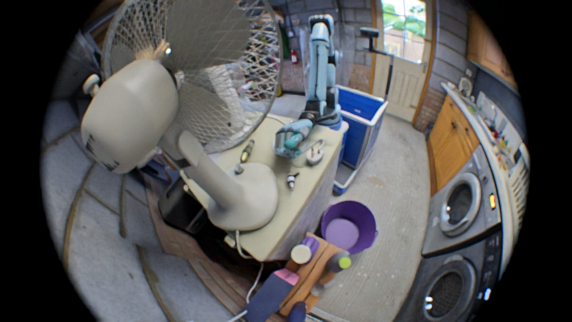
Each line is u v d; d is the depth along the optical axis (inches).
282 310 14.25
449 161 26.56
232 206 12.31
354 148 40.02
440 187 29.24
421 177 42.36
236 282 18.67
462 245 9.72
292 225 14.38
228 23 4.19
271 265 36.45
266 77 108.98
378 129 42.28
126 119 2.49
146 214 18.80
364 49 28.71
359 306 21.91
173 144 6.30
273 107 98.90
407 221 34.33
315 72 17.47
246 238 12.89
